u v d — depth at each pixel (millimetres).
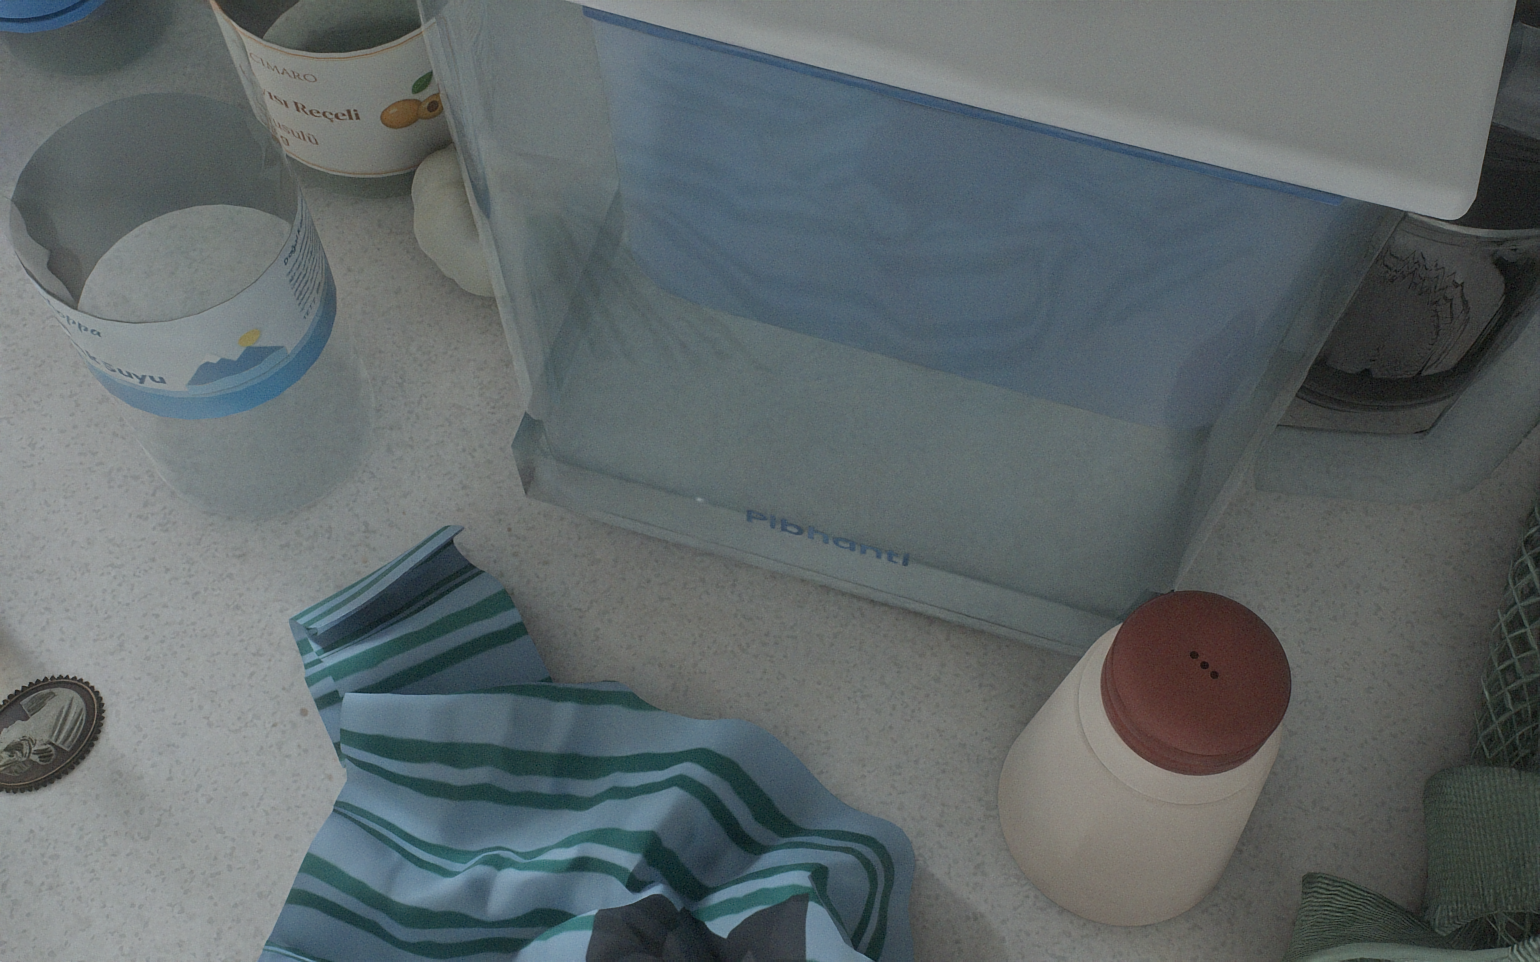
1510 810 473
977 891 501
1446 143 306
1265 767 432
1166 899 480
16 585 536
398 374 566
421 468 553
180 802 509
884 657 528
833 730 519
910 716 521
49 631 530
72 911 497
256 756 515
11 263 581
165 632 530
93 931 495
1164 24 316
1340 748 519
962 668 527
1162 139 309
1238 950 495
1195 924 498
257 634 530
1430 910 486
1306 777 515
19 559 539
